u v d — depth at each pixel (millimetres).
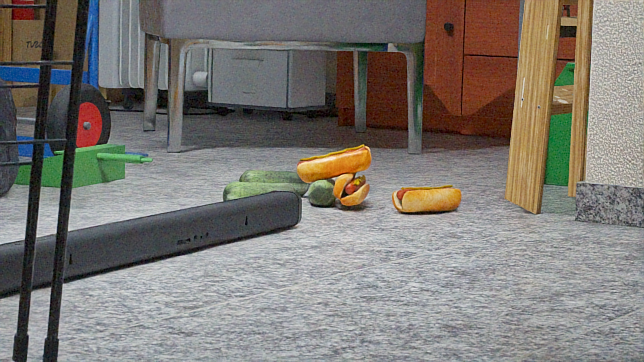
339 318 2141
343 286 2377
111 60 5759
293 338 2010
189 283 2367
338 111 5271
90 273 2428
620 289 2415
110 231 2438
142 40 5693
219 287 2342
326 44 4311
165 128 5002
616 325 2145
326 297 2287
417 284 2410
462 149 4577
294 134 4914
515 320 2160
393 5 4319
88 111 3834
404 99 5116
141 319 2100
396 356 1925
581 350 1986
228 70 5507
